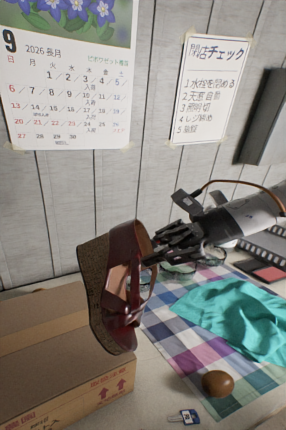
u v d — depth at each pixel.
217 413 0.571
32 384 0.478
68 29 0.605
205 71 0.793
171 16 0.688
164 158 0.893
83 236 0.917
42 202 0.781
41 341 0.552
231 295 0.853
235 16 0.761
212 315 0.793
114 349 0.393
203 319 0.785
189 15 0.706
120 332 0.406
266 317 0.797
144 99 0.757
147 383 0.614
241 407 0.585
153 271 0.473
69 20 0.599
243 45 0.807
